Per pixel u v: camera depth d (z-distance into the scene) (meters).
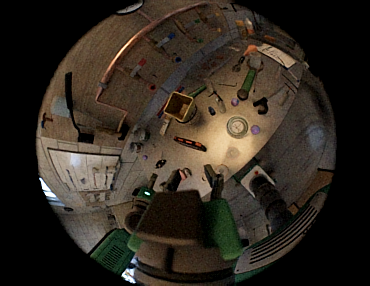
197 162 0.397
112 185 0.807
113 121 0.329
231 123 0.328
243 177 0.680
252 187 0.547
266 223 0.595
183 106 0.360
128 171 0.918
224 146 0.344
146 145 0.611
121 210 1.578
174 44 0.213
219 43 0.351
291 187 0.538
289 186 0.565
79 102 0.147
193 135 0.423
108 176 0.709
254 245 0.084
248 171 0.681
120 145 0.455
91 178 0.534
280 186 0.657
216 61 0.388
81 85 0.114
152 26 0.090
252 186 0.554
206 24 0.131
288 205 0.476
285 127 0.708
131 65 0.206
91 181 0.551
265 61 0.224
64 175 0.227
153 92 0.362
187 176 0.414
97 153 0.478
